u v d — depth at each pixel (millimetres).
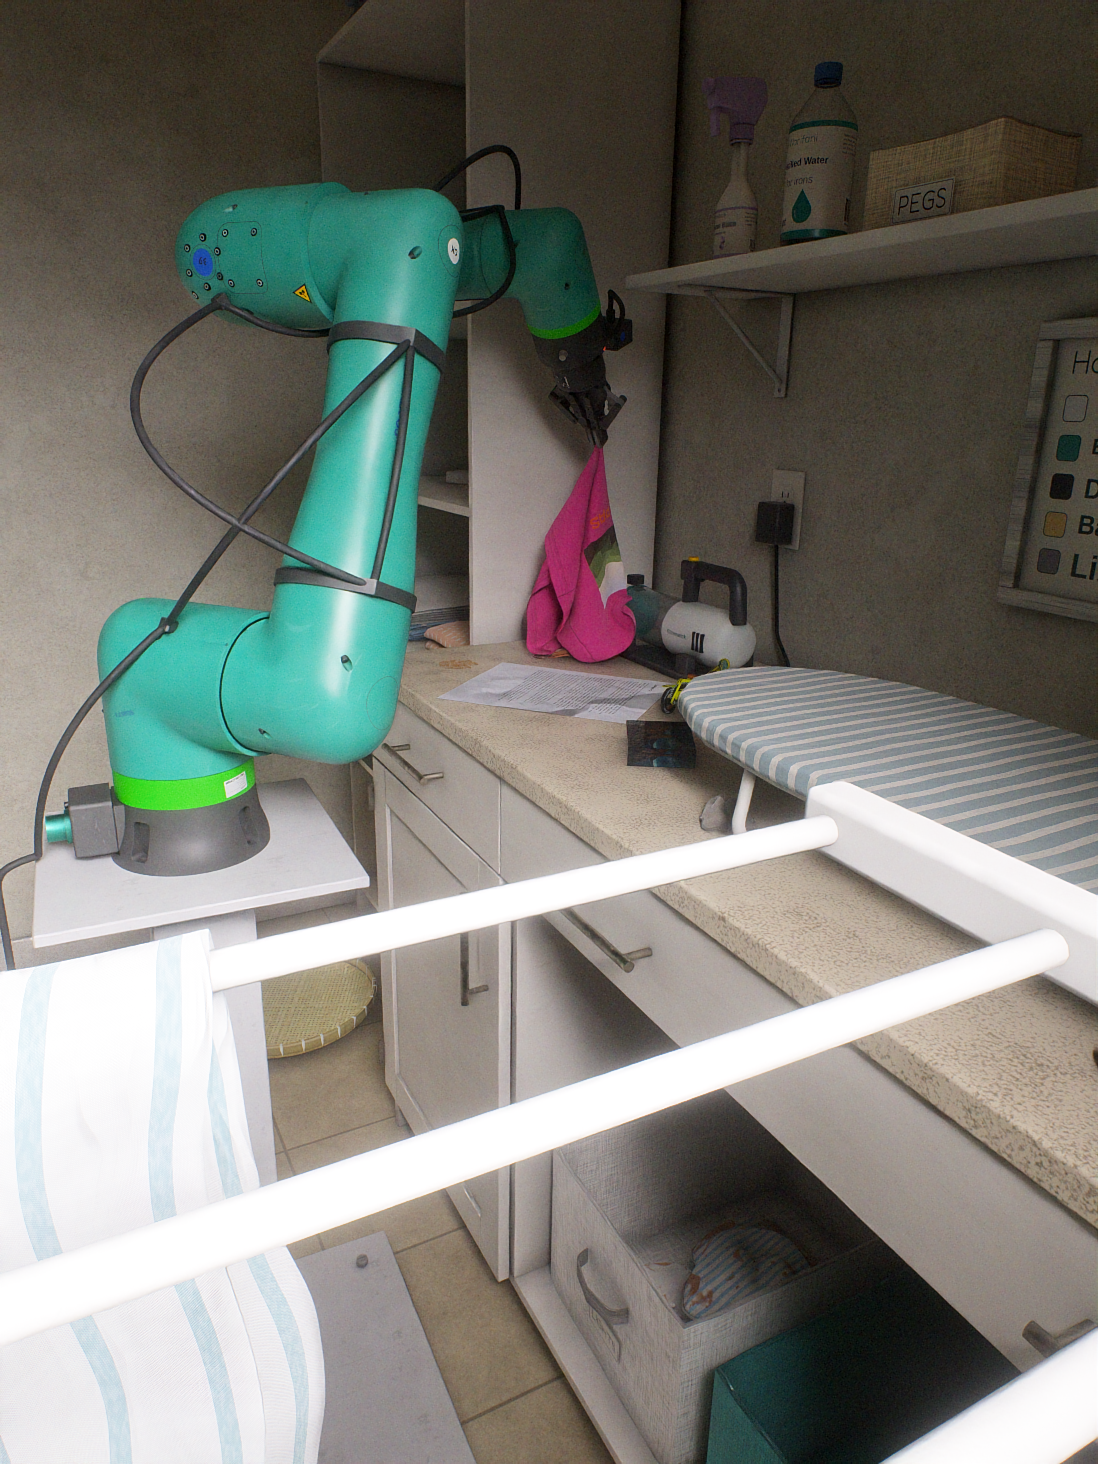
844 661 1441
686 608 1488
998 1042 636
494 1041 1296
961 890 305
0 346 1968
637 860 315
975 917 302
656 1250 1454
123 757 939
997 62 1110
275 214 893
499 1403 1343
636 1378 1193
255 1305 309
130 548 2183
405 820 1507
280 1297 316
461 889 1351
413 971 1596
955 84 1160
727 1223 1427
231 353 2166
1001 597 1172
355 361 861
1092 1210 528
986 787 757
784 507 1471
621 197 1593
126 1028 237
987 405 1178
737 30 1466
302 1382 332
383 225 860
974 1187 606
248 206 909
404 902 1590
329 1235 1608
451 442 2367
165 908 897
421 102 2121
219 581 2292
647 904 906
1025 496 1127
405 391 847
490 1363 1399
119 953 247
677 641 1484
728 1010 814
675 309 1685
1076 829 683
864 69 1272
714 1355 1109
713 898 816
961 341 1198
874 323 1311
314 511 859
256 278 916
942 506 1254
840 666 1450
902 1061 638
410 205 862
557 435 1659
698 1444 1145
